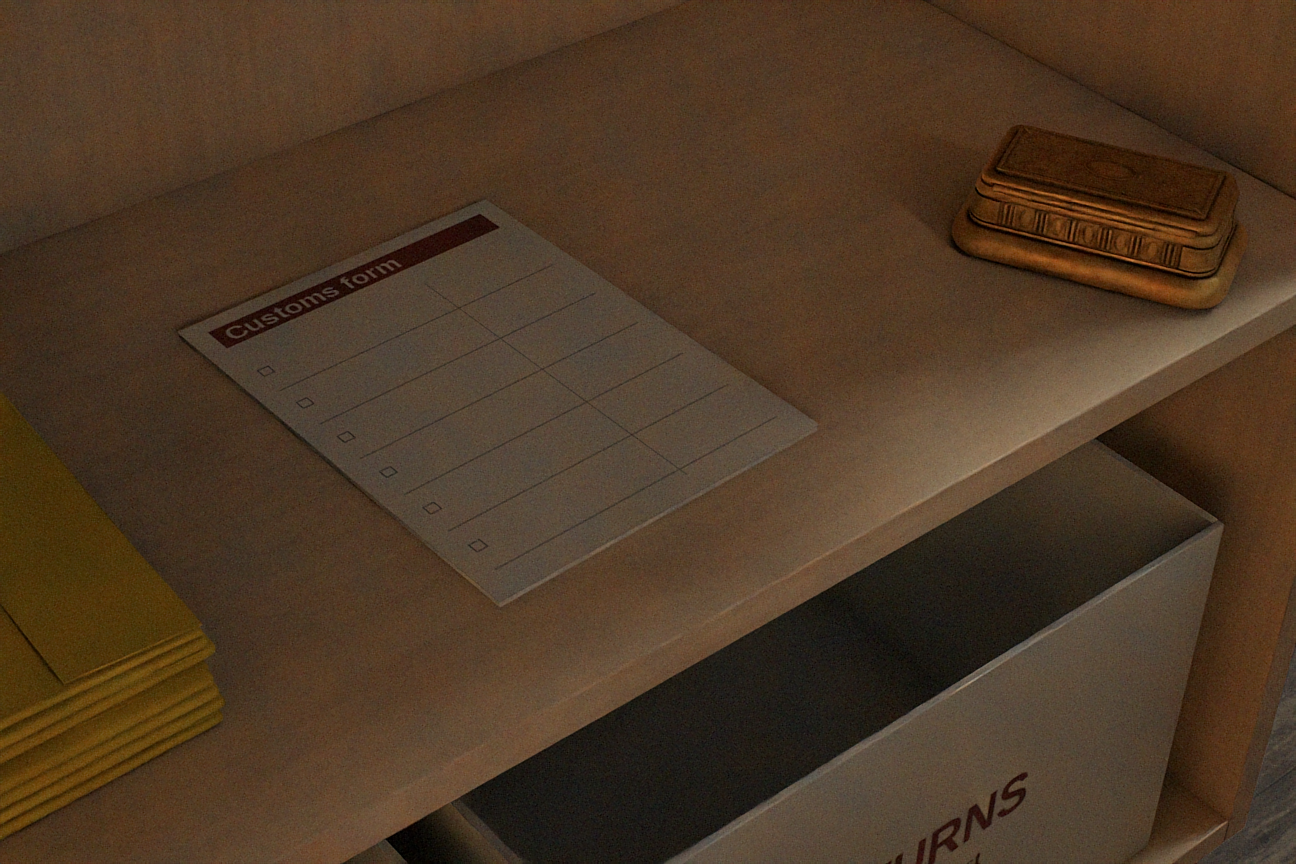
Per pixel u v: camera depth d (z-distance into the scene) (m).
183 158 0.949
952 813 0.984
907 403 0.849
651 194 0.959
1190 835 1.158
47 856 0.666
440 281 0.900
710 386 0.850
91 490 0.798
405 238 0.923
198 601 0.754
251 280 0.902
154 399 0.840
